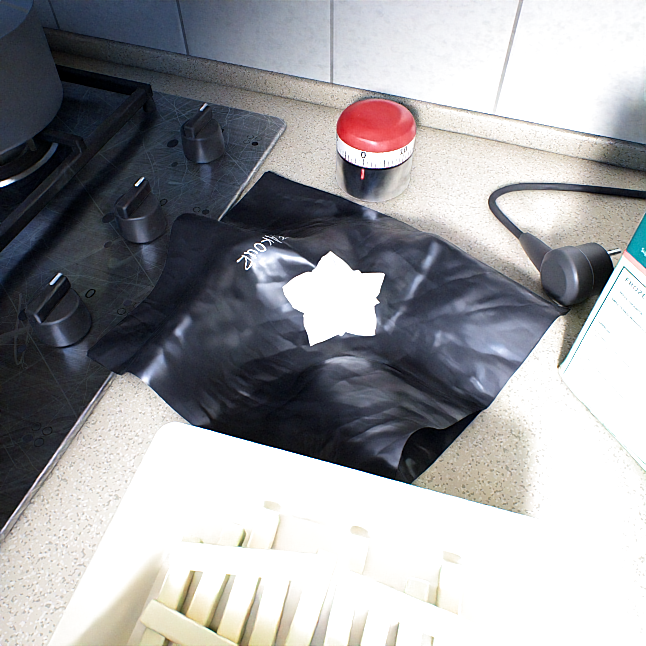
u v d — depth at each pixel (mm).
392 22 489
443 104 528
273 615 283
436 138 536
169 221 463
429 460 345
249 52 558
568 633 291
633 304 298
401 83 527
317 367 368
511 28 460
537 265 424
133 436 357
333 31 513
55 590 305
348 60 529
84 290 420
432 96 526
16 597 303
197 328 358
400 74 521
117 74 606
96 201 478
